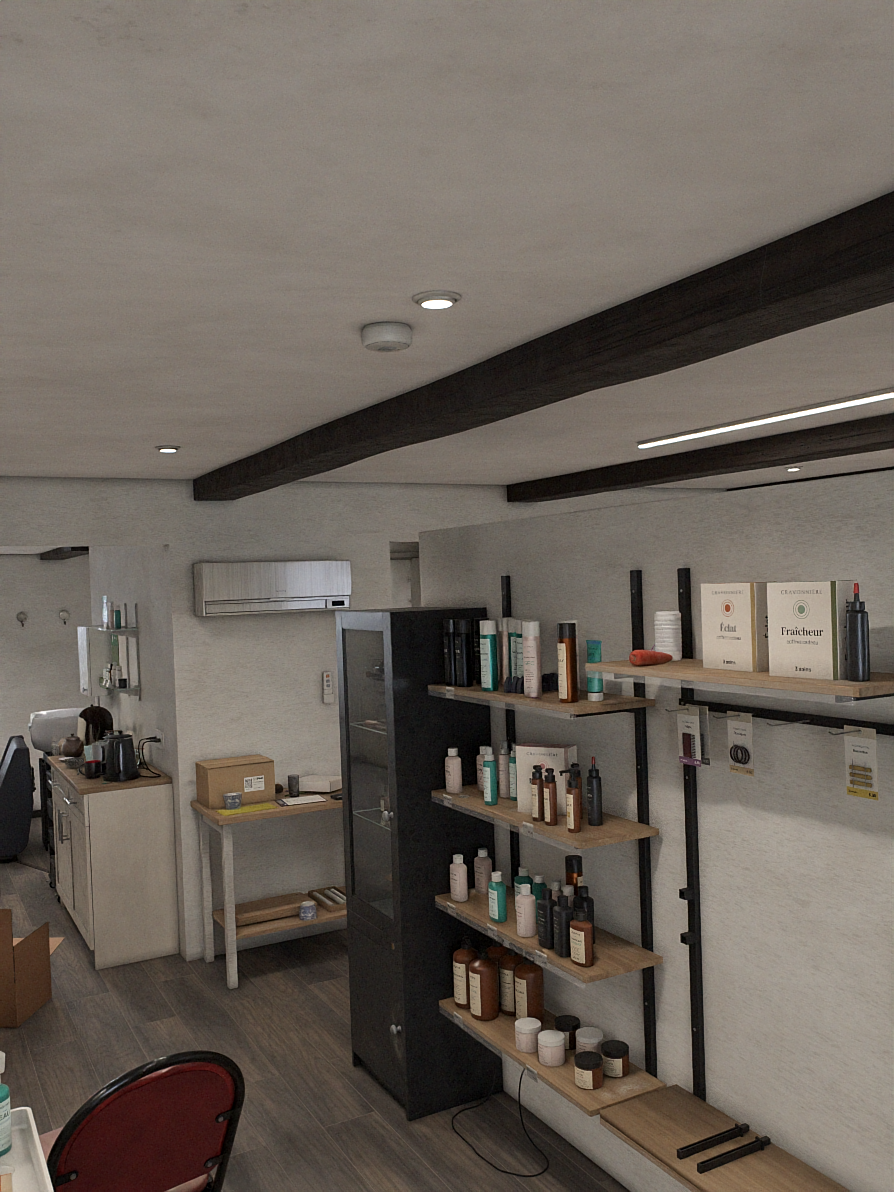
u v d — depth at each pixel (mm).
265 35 1024
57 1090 3807
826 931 2361
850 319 2280
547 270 1838
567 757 3019
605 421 3656
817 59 1111
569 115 1225
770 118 1252
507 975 3329
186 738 5082
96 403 2967
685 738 2606
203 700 5122
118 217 1505
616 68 1115
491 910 3194
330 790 5119
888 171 1433
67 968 5048
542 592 3332
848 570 2265
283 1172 3222
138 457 4185
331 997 4578
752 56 1100
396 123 1230
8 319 2037
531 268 1823
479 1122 3478
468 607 3702
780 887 2480
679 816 2791
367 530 5552
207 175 1364
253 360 2480
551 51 1074
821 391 3194
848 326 2346
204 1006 4528
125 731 6203
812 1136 2424
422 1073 3523
